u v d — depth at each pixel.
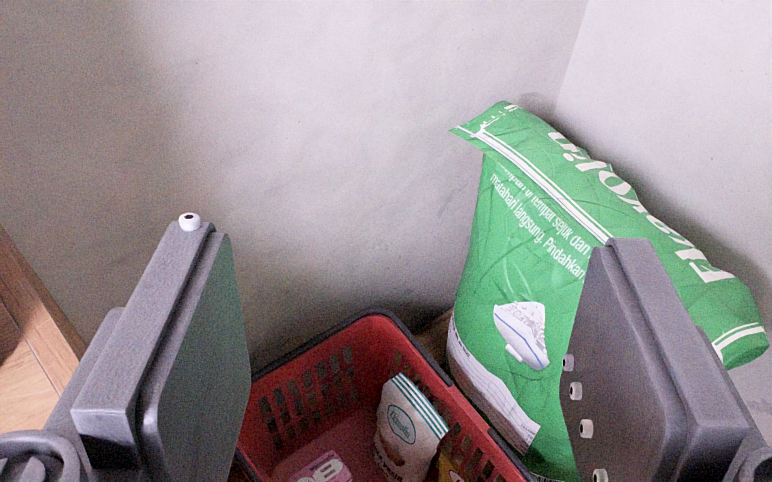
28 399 0.389
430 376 0.973
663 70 0.849
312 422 1.103
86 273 0.687
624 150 0.966
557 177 0.721
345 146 0.791
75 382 0.081
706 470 0.073
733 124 0.811
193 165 0.671
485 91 0.887
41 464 0.065
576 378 0.106
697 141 0.862
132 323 0.076
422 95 0.812
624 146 0.962
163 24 0.548
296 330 1.028
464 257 1.214
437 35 0.754
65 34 0.507
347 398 1.123
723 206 0.881
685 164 0.895
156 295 0.081
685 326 0.081
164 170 0.653
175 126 0.625
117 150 0.605
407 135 0.850
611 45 0.893
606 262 0.094
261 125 0.688
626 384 0.084
